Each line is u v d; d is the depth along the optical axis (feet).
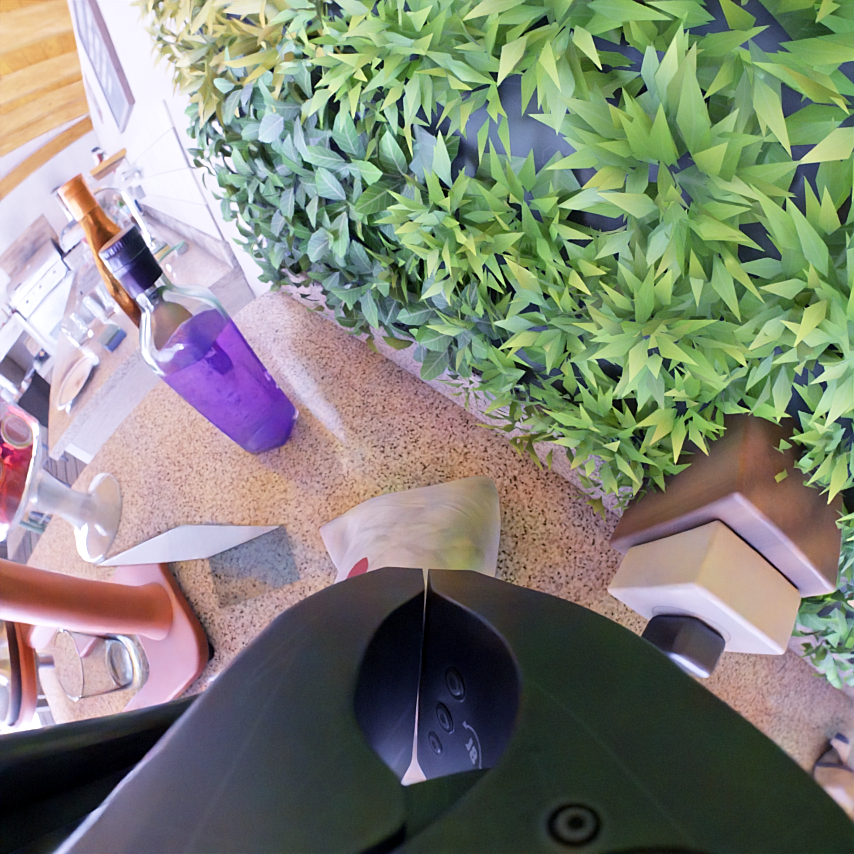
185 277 2.053
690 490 0.405
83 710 0.435
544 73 0.175
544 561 0.860
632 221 0.319
